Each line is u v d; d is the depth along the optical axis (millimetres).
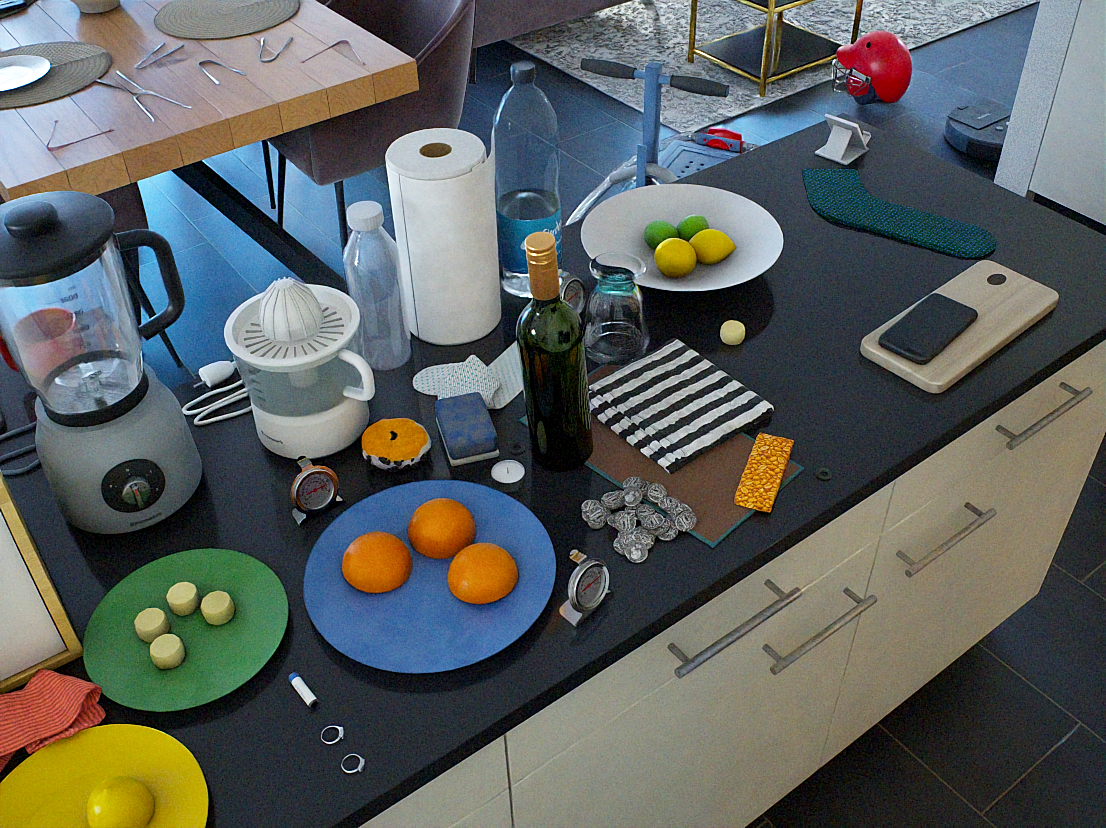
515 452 1317
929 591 1676
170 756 998
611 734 1251
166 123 2338
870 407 1371
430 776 1015
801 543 1292
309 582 1151
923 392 1391
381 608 1136
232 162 3799
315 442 1288
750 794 1667
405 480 1288
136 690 1056
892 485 1368
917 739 2023
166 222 3499
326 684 1071
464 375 1416
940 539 1583
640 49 4452
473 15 2857
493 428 1302
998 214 1719
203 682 1064
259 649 1091
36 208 1040
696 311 1533
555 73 4306
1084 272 1592
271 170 3495
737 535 1211
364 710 1048
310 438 1283
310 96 2443
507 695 1058
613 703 1212
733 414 1337
